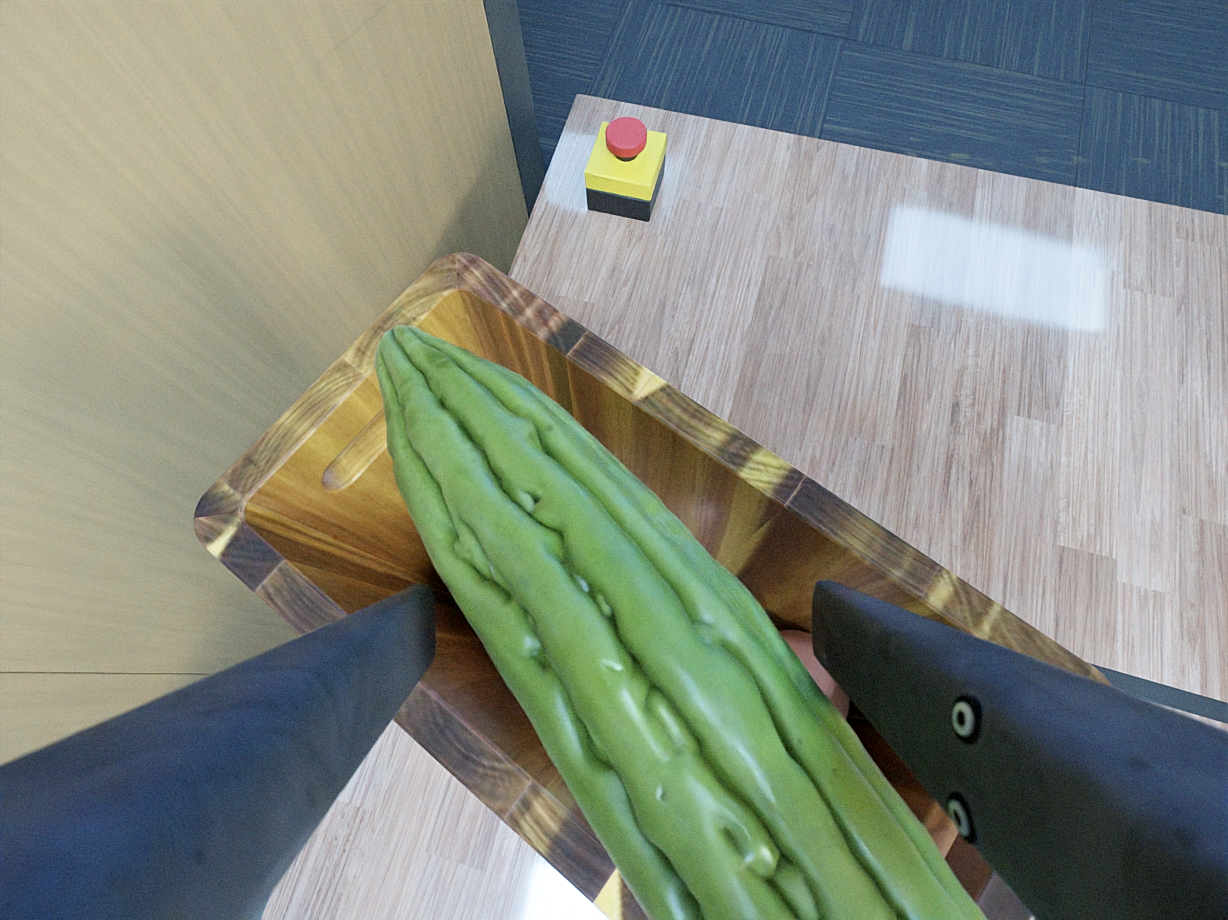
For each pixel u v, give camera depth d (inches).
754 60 66.42
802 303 24.89
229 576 27.44
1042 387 23.45
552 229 26.37
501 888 18.73
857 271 25.30
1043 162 61.06
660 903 2.96
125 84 15.55
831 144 27.41
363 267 26.59
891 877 2.86
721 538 12.48
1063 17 67.18
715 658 3.10
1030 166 60.98
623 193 25.12
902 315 24.59
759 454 9.65
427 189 28.23
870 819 2.96
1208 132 61.70
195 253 19.25
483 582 3.52
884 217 26.10
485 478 3.59
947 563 21.45
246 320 22.16
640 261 25.74
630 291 25.29
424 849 19.12
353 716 2.74
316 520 11.44
